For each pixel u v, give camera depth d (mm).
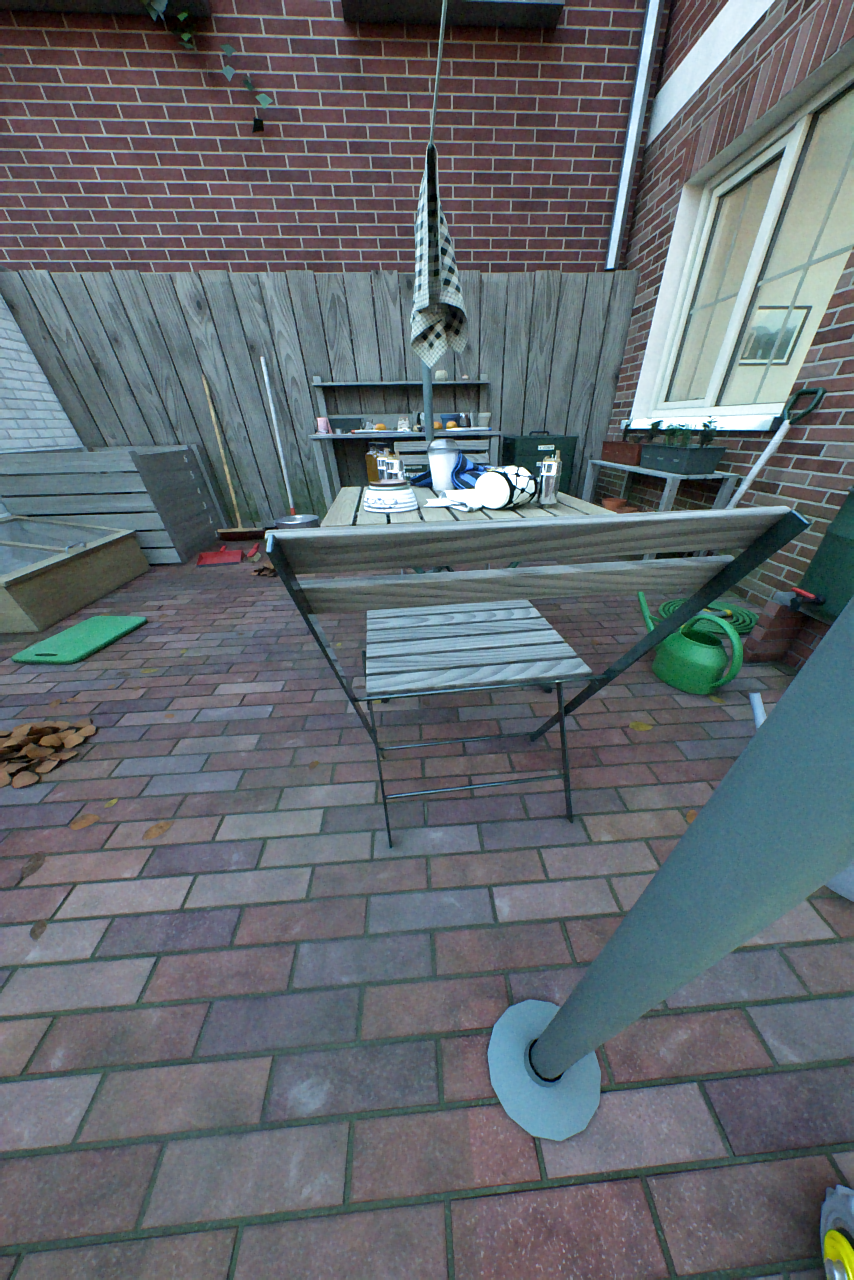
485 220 2472
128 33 1980
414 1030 573
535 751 1060
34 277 2323
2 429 2306
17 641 1670
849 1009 585
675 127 2107
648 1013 588
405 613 857
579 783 959
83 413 2748
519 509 934
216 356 2608
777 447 1679
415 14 1969
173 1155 478
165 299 2422
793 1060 540
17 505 2266
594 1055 543
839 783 99
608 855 799
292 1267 413
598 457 3175
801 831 112
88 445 2869
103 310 2432
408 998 605
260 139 2214
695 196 2113
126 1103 516
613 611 1822
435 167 972
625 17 2056
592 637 1606
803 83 1466
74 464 2159
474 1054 550
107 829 871
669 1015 583
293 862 797
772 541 337
